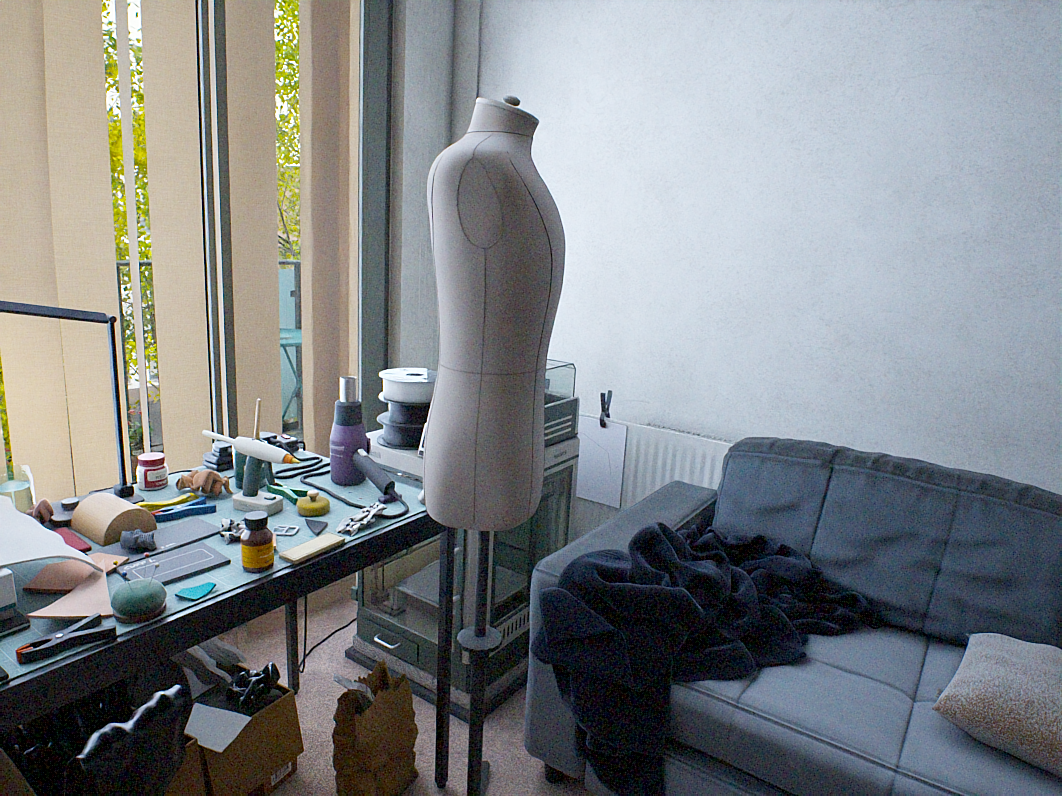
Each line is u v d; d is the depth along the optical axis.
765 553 1.836
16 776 1.181
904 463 1.754
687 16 2.171
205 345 1.914
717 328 2.271
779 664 1.567
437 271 1.210
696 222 2.257
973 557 1.606
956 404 1.918
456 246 1.144
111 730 1.174
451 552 1.579
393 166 2.593
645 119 2.300
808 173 2.044
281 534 1.329
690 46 2.180
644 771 1.503
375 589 2.200
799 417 2.166
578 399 2.181
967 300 1.866
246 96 1.911
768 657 1.587
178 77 1.742
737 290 2.216
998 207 1.795
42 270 1.554
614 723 1.475
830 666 1.597
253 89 1.916
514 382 1.233
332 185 2.182
